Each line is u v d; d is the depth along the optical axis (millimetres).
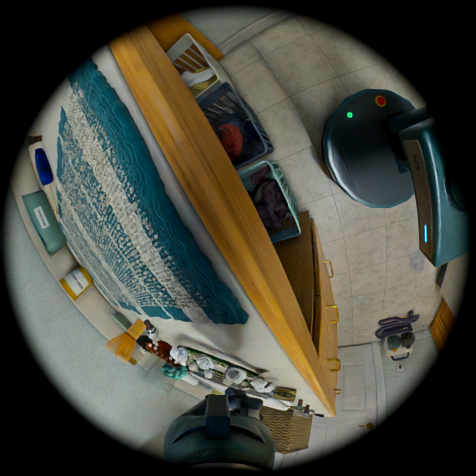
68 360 256
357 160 492
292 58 488
